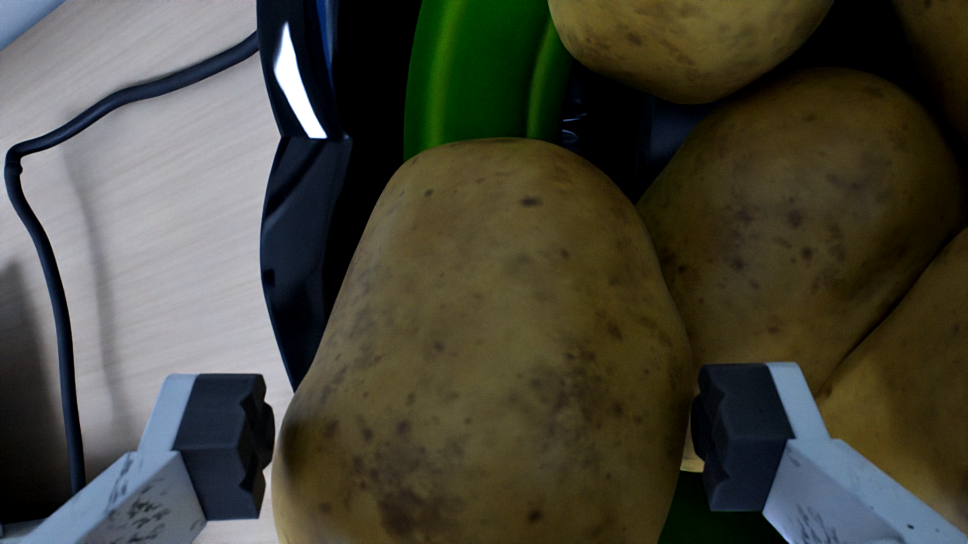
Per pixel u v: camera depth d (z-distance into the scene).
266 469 0.354
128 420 0.402
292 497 0.134
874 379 0.144
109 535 0.112
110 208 0.392
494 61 0.220
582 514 0.123
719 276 0.162
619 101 0.241
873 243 0.152
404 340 0.133
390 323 0.137
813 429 0.121
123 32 0.373
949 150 0.164
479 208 0.141
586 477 0.123
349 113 0.193
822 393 0.159
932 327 0.137
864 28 0.210
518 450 0.120
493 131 0.225
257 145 0.337
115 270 0.395
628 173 0.245
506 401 0.122
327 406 0.134
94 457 0.421
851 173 0.152
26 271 0.435
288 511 0.135
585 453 0.123
